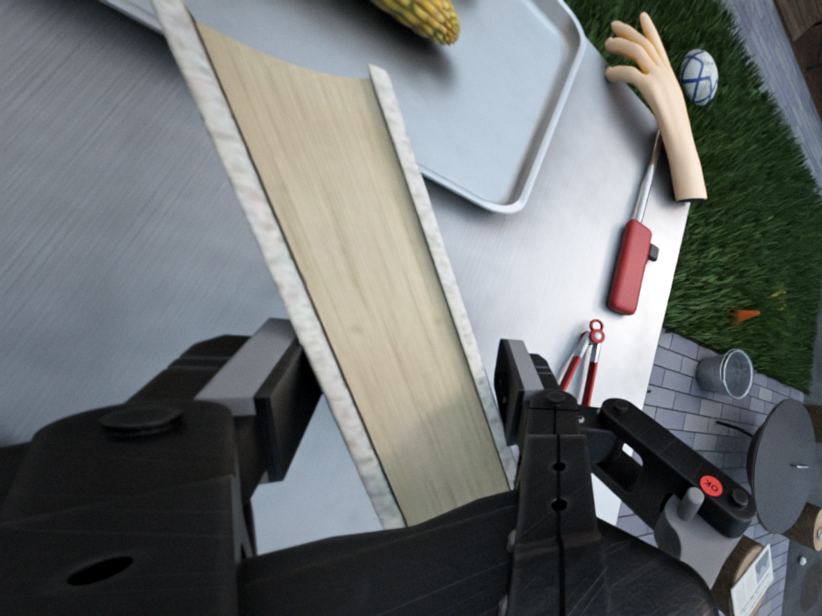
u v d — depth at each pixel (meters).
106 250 0.129
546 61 0.270
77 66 0.125
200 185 0.145
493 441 0.088
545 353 0.266
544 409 0.073
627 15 1.203
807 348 2.708
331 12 0.176
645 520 0.081
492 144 0.237
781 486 1.468
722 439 1.758
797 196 2.600
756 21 2.146
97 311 0.128
